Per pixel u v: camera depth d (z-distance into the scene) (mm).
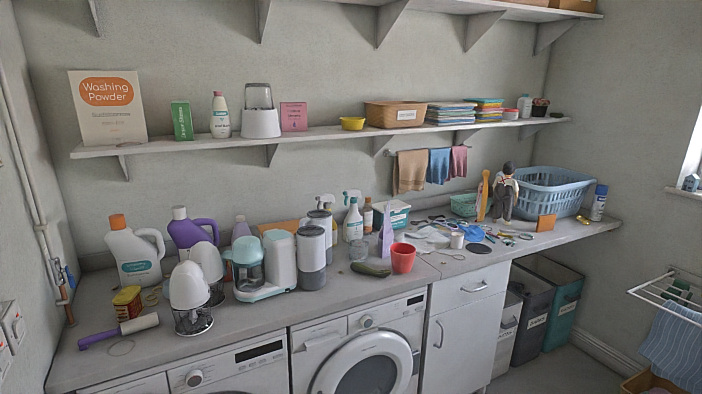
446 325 1645
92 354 1049
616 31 1962
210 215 1639
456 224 1932
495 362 2089
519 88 2273
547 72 2335
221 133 1395
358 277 1458
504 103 2253
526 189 1975
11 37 1107
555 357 2307
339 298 1322
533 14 1872
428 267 1539
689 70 1719
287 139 1442
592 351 2311
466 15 1937
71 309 1243
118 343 1092
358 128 1621
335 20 1632
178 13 1361
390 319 1482
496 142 2323
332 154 1824
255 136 1410
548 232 1893
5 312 760
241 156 1623
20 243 943
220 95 1364
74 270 1380
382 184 2017
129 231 1312
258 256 1249
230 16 1441
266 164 1681
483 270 1648
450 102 1931
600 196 1995
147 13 1319
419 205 2165
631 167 1989
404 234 1774
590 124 2147
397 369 1550
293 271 1328
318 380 1377
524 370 2203
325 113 1742
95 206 1426
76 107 1187
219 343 1133
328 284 1407
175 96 1437
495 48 2092
